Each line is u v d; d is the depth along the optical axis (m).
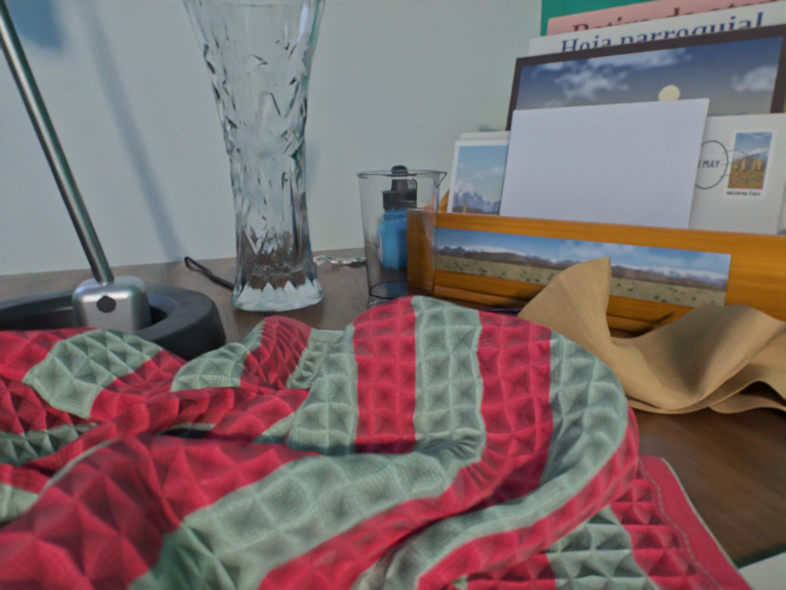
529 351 0.163
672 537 0.144
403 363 0.177
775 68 0.351
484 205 0.413
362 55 0.687
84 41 0.594
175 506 0.108
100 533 0.080
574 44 0.442
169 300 0.322
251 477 0.115
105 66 0.605
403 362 0.177
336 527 0.115
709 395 0.224
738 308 0.224
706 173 0.320
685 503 0.155
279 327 0.248
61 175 0.268
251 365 0.206
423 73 0.716
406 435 0.167
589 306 0.235
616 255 0.319
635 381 0.226
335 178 0.714
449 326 0.178
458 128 0.749
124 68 0.611
